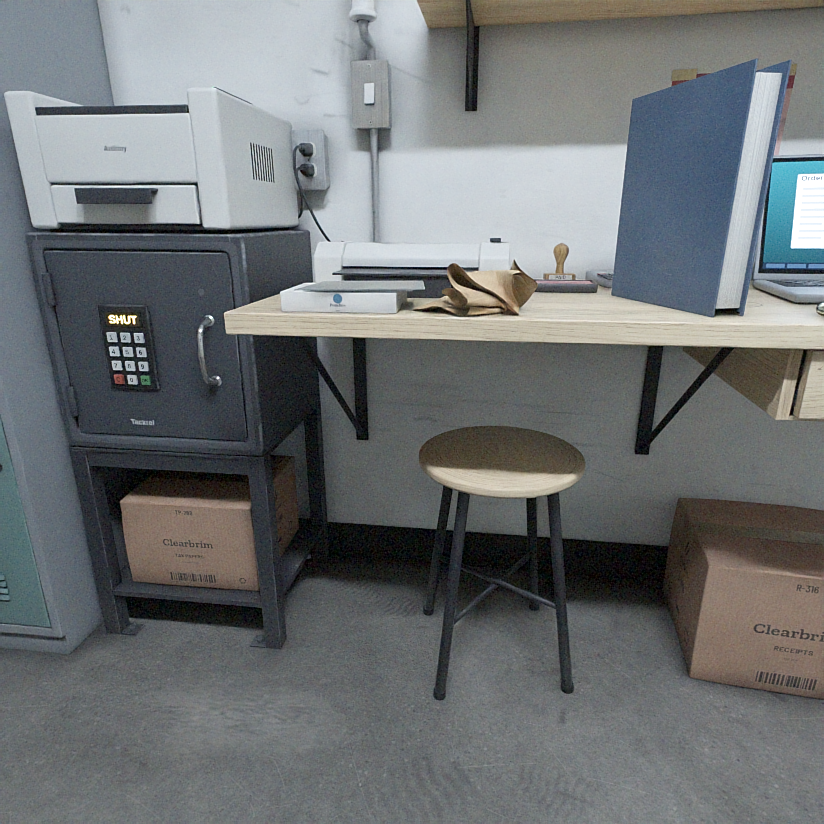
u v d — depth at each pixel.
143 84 1.269
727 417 1.317
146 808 0.911
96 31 1.228
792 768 0.976
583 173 1.201
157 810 0.908
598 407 1.351
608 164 1.190
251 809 0.907
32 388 1.095
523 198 1.232
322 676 1.165
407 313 0.813
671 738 1.029
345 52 1.193
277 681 1.153
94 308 1.049
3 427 1.062
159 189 0.958
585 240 1.241
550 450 1.107
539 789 0.937
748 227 0.747
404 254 1.034
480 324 0.778
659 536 1.432
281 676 1.165
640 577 1.468
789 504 1.361
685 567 1.228
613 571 1.473
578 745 1.014
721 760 0.989
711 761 0.987
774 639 1.089
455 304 0.825
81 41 1.187
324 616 1.338
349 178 1.269
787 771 0.971
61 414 1.170
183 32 1.225
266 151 1.096
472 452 1.098
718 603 1.093
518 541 1.485
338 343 1.391
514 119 1.188
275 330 0.822
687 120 0.788
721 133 0.732
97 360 1.082
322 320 0.808
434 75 1.183
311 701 1.105
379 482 1.494
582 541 1.459
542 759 0.988
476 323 0.779
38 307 1.101
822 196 1.048
